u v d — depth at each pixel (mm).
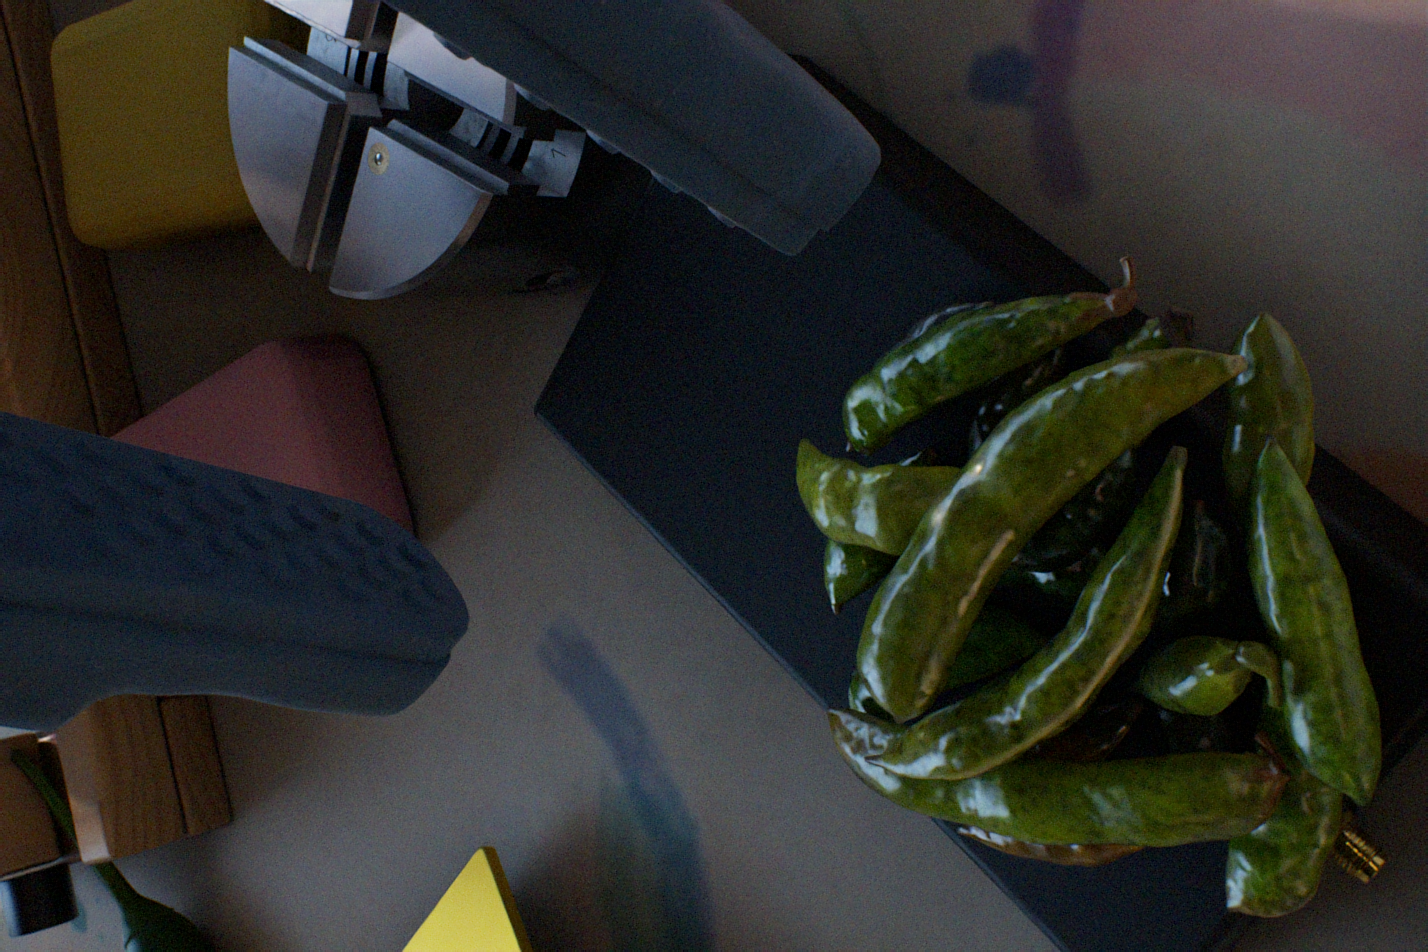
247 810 439
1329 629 221
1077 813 241
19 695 117
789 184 128
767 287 290
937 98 298
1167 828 233
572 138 313
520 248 318
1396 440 254
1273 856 235
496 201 302
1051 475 231
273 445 374
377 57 346
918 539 244
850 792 320
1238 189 266
